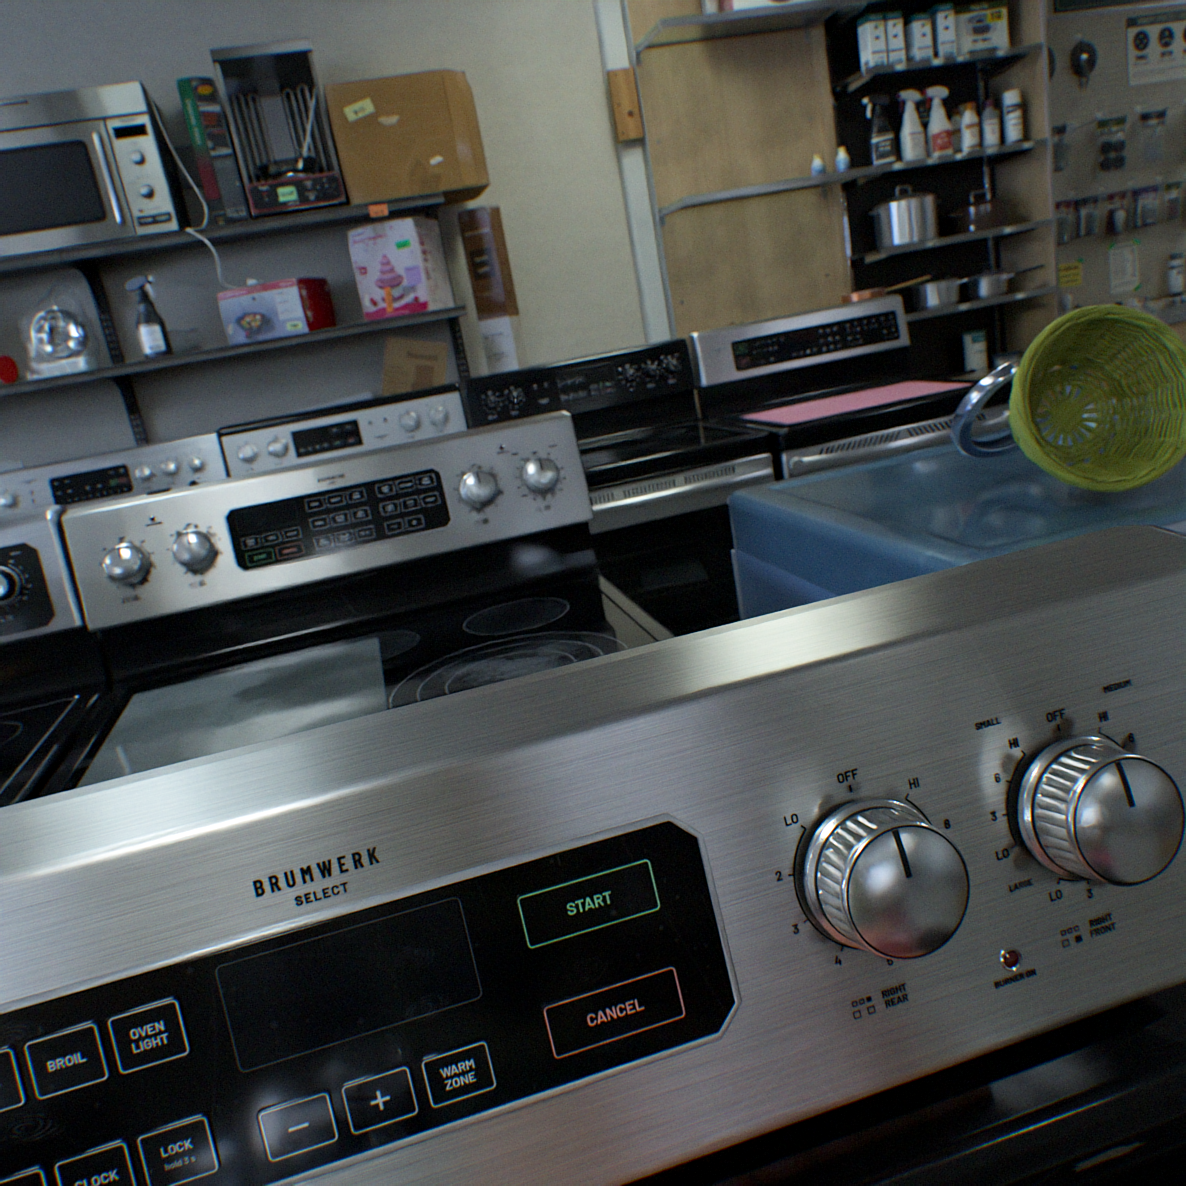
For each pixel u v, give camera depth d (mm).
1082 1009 403
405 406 3161
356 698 1225
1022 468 1500
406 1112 348
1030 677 401
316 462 1516
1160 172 4467
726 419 3247
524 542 1594
